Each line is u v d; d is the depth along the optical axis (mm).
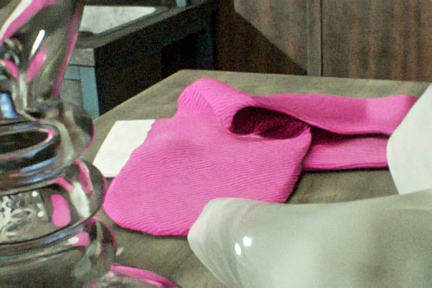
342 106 438
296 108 438
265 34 1618
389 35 1514
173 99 492
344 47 1559
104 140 422
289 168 353
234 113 379
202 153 372
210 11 1594
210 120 422
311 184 347
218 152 373
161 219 311
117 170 366
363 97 474
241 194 331
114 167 370
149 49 1388
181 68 1726
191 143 384
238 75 542
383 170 359
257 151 372
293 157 362
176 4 1547
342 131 374
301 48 1596
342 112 424
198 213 314
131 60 1329
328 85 504
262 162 359
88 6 1570
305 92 491
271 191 332
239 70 1670
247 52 1648
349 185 344
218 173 353
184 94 448
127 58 1315
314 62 1589
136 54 1344
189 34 1542
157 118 455
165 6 1530
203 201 326
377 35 1523
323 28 1563
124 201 331
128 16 1539
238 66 1668
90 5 1574
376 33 1523
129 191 341
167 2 1547
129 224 311
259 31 1621
